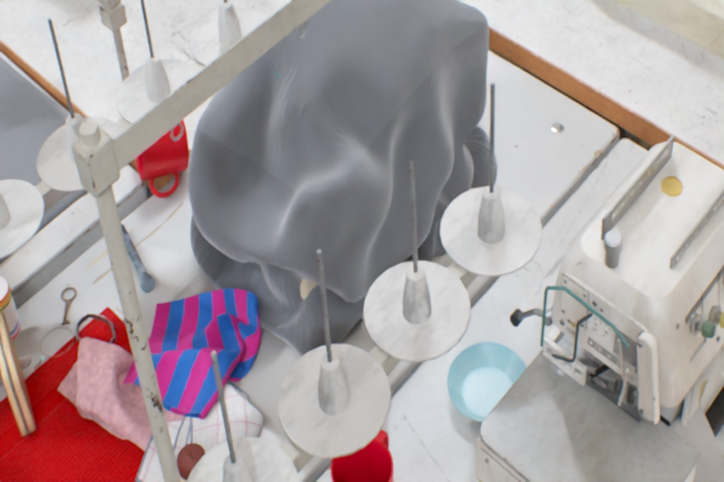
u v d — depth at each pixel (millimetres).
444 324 1323
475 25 1668
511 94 1929
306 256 1483
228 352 1556
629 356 1255
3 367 1472
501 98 1924
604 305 1251
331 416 1251
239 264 1654
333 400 1239
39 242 1767
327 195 1452
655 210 1303
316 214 1456
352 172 1480
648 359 1211
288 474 1206
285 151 1547
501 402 1368
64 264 1766
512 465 1309
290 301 1592
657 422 1331
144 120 872
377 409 1252
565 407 1355
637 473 1288
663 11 2051
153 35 2120
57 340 1647
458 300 1346
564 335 1428
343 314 1572
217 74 917
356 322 1603
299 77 1528
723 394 1447
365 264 1560
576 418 1344
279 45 1552
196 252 1669
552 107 1899
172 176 1887
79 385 1544
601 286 1254
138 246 1760
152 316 1663
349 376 1285
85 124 845
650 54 1973
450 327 1320
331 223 1469
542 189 1774
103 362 1543
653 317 1216
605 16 2053
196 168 1566
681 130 1839
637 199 1316
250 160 1581
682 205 1305
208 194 1570
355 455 1396
